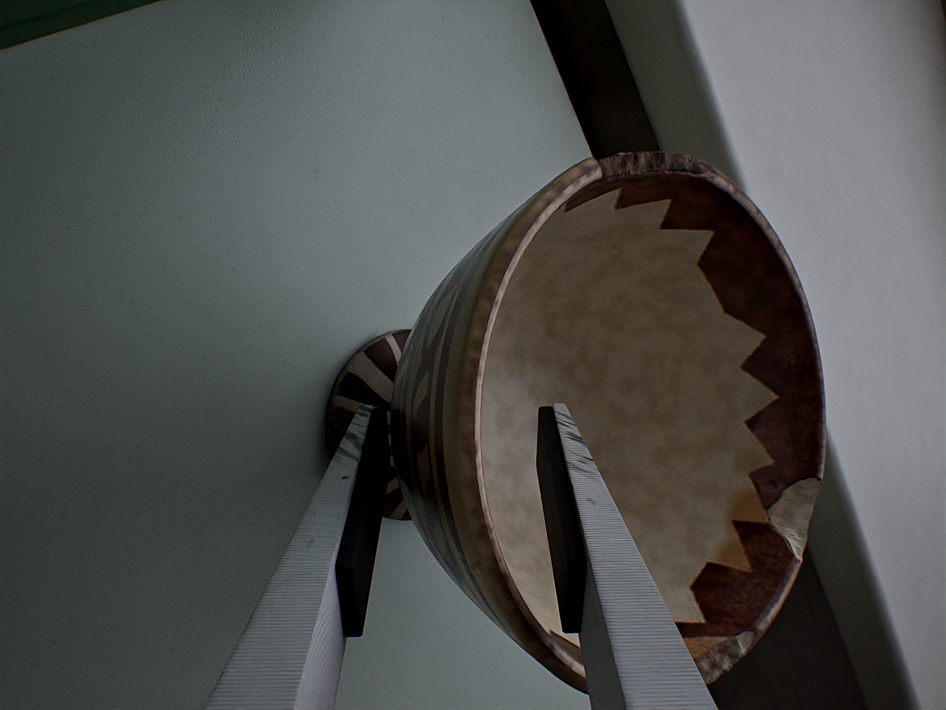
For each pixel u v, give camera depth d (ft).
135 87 0.398
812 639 0.944
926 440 0.814
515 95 0.568
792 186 0.654
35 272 0.366
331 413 0.452
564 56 0.742
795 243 0.654
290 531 0.444
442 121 0.524
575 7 0.701
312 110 0.462
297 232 0.453
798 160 0.662
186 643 0.404
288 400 0.446
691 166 0.310
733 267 0.365
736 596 0.345
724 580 0.355
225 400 0.422
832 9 0.714
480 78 0.547
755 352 0.384
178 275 0.408
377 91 0.492
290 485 0.445
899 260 0.787
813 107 0.683
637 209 0.338
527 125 0.575
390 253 0.494
